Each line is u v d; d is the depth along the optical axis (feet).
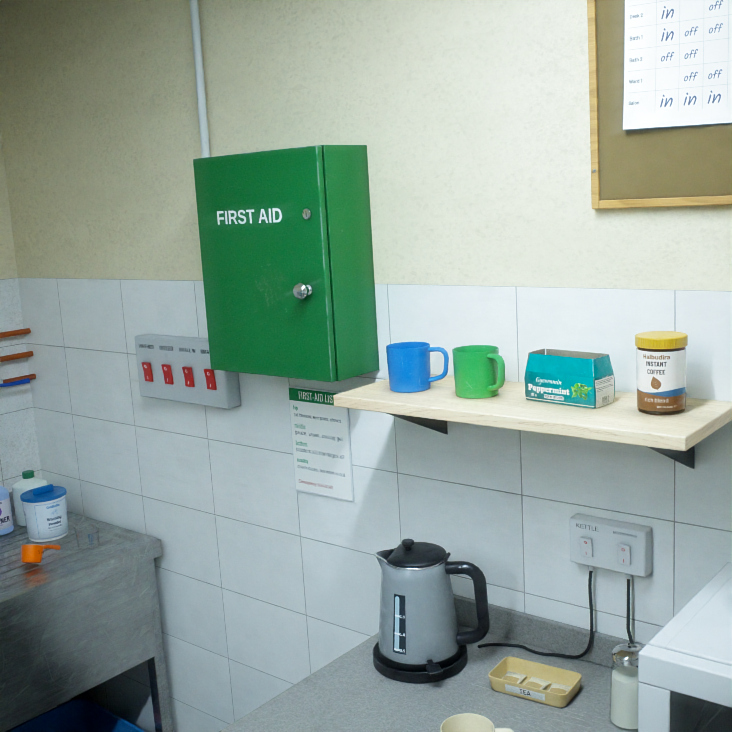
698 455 5.076
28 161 8.685
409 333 6.192
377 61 5.977
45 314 8.938
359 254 6.152
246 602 7.754
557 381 5.034
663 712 3.977
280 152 5.968
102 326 8.375
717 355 4.916
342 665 5.827
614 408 4.896
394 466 6.473
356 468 6.703
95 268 8.293
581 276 5.337
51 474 9.372
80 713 9.180
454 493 6.182
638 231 5.076
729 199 4.684
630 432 4.448
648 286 5.093
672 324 5.044
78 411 8.859
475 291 5.808
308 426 6.907
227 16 6.746
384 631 5.680
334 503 6.903
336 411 6.702
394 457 6.459
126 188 7.822
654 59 4.810
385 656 5.687
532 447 5.740
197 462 7.843
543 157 5.358
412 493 6.412
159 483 8.235
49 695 7.483
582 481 5.559
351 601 6.968
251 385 7.255
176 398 7.627
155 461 8.216
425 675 5.538
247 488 7.495
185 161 7.298
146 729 9.083
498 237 5.638
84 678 7.737
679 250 4.950
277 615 7.532
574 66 5.143
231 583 7.836
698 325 4.954
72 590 7.572
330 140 6.336
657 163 4.907
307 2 6.256
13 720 7.240
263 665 7.757
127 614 8.044
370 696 5.442
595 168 5.111
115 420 8.496
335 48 6.173
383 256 6.219
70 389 8.882
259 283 6.293
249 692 7.941
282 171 5.985
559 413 4.858
